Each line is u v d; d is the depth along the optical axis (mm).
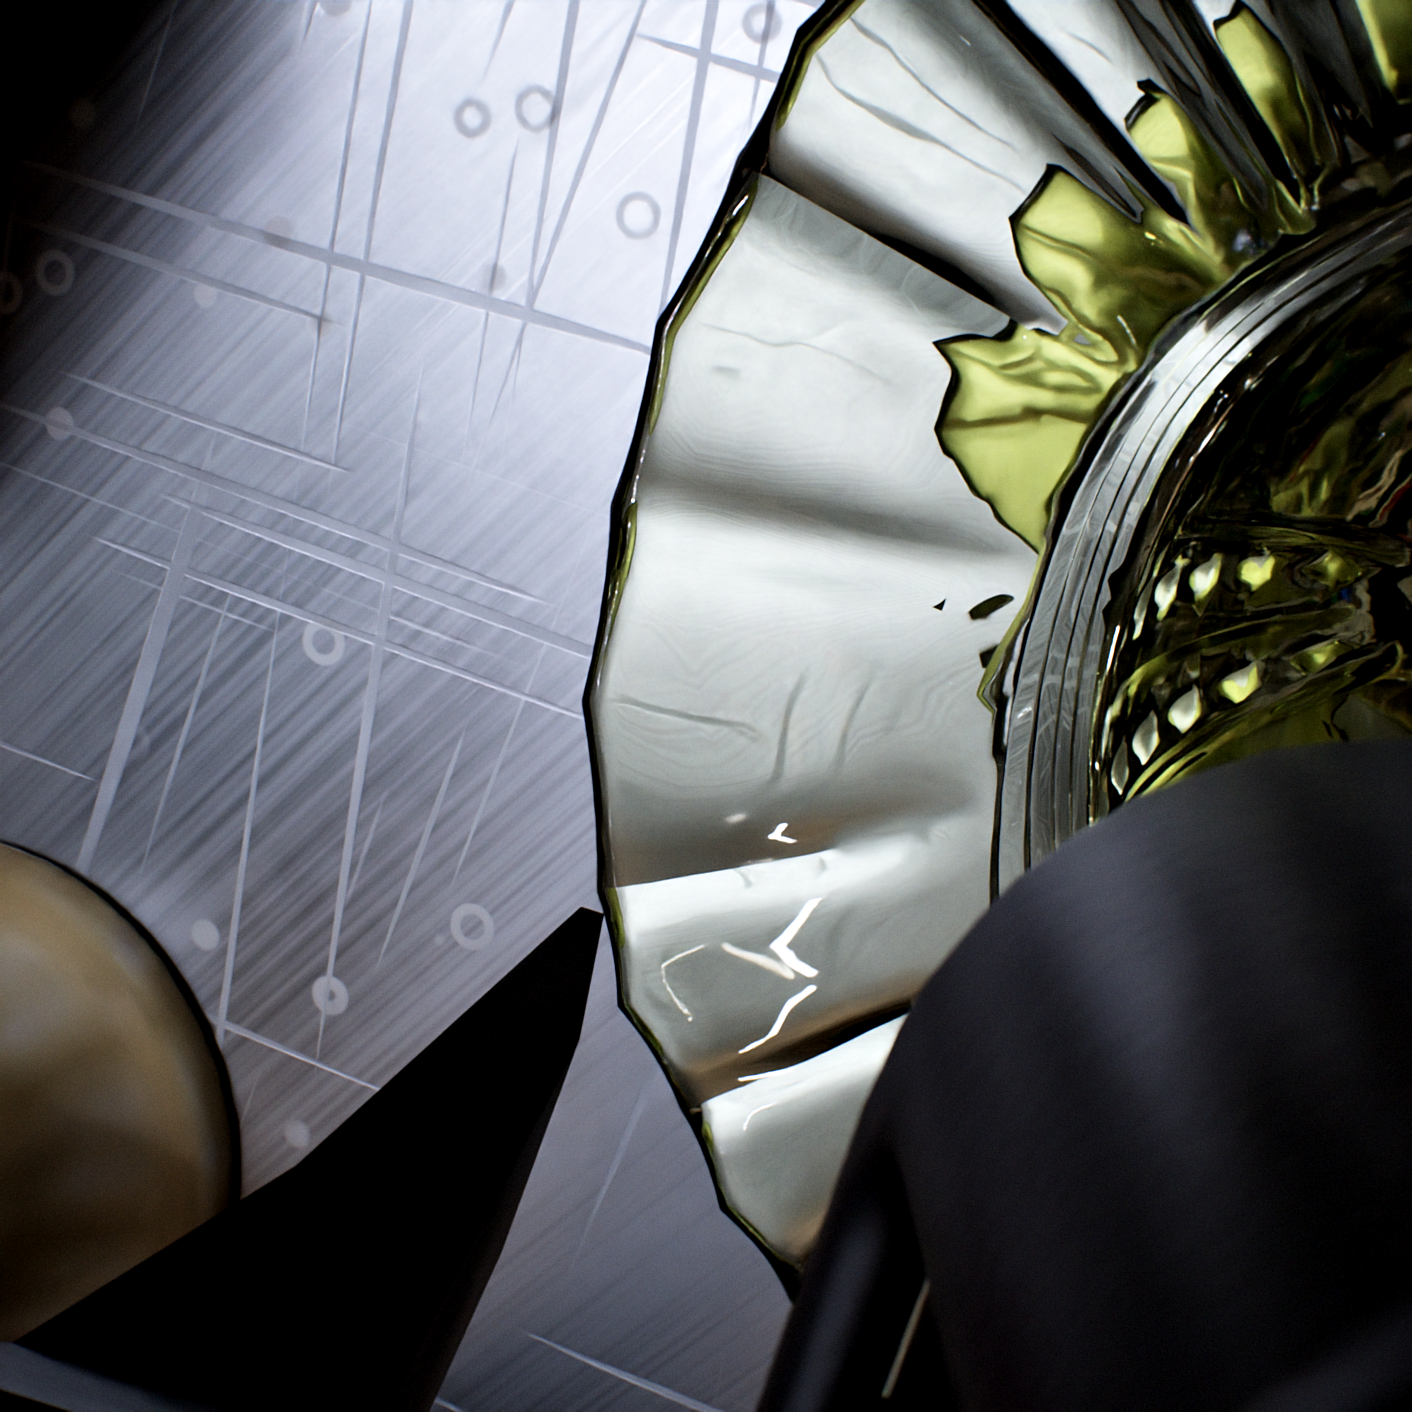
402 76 372
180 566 396
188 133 384
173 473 394
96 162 389
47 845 412
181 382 391
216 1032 407
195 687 398
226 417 389
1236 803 52
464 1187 155
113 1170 398
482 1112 162
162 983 405
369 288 379
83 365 395
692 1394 392
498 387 375
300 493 388
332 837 395
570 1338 397
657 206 363
